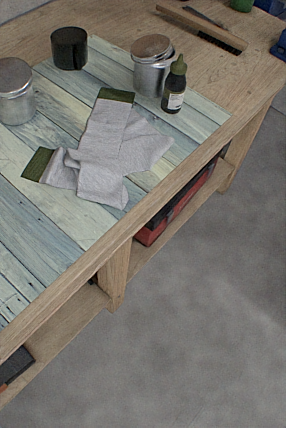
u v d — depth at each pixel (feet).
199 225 5.395
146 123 2.328
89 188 2.018
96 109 2.364
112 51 2.738
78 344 4.363
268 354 4.460
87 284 4.018
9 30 2.850
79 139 2.227
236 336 4.568
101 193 2.001
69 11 3.060
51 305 1.726
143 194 2.054
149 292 4.800
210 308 4.747
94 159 2.086
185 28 3.030
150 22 3.035
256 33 3.130
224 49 2.906
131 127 2.280
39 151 2.144
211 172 4.808
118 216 1.968
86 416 3.908
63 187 2.026
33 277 1.748
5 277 1.733
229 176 5.291
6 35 2.805
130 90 2.502
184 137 2.307
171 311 4.688
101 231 1.912
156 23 3.034
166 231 4.449
